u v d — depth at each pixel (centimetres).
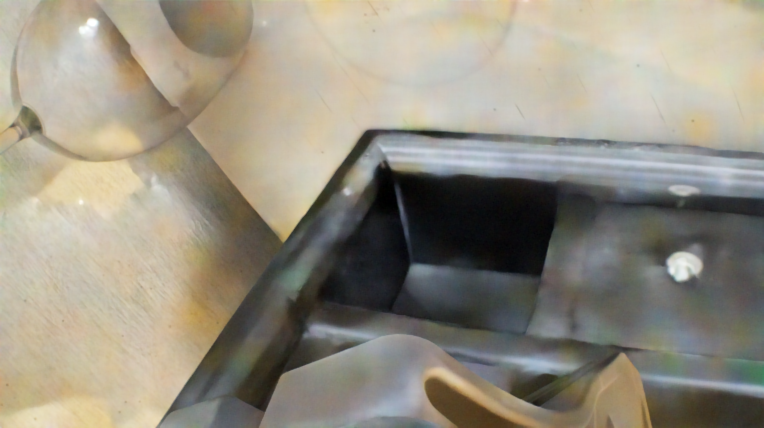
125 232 41.7
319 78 29.5
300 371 6.4
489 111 27.1
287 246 23.6
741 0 19.4
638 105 24.0
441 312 29.5
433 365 5.4
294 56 29.2
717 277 20.3
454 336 20.5
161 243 43.8
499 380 19.0
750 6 19.4
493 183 26.9
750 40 20.2
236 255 48.9
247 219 50.8
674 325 19.1
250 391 19.5
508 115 26.8
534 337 19.8
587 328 19.9
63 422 33.9
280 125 32.5
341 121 30.7
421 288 31.0
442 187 28.2
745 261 20.6
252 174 35.8
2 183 35.1
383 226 28.4
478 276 30.6
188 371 42.3
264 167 35.0
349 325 21.9
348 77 28.8
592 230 23.9
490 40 24.9
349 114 30.2
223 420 7.3
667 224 23.2
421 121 28.9
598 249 22.9
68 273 37.3
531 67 24.9
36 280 35.4
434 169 27.8
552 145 25.6
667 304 19.9
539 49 24.2
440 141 27.8
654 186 23.7
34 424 32.3
